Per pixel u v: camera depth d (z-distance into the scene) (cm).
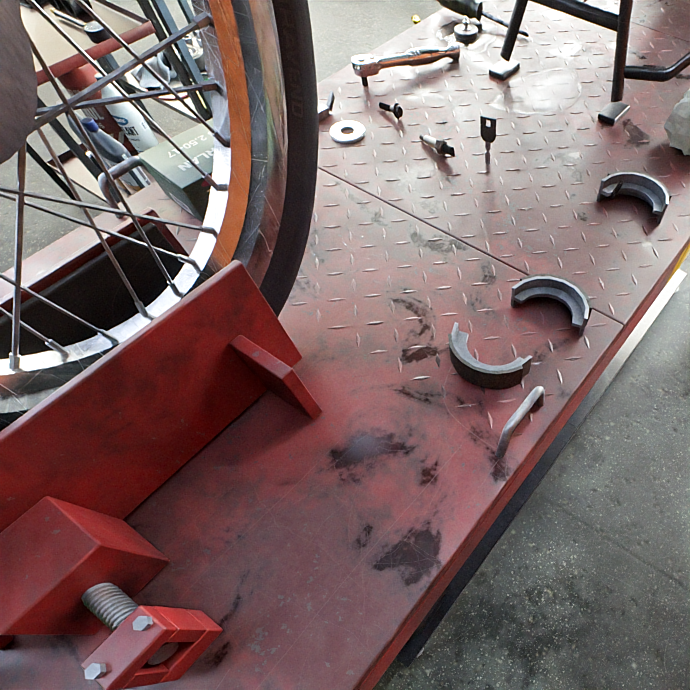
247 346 33.1
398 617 32.0
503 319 44.1
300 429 38.2
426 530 34.8
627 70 55.0
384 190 51.7
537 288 44.0
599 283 46.5
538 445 40.0
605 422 121.3
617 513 110.4
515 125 57.9
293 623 31.7
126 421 29.8
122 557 28.8
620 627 99.1
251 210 32.5
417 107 58.9
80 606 28.2
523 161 54.8
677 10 72.9
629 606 101.1
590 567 104.5
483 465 37.3
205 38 26.3
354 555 33.8
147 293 34.6
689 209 51.9
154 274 34.3
